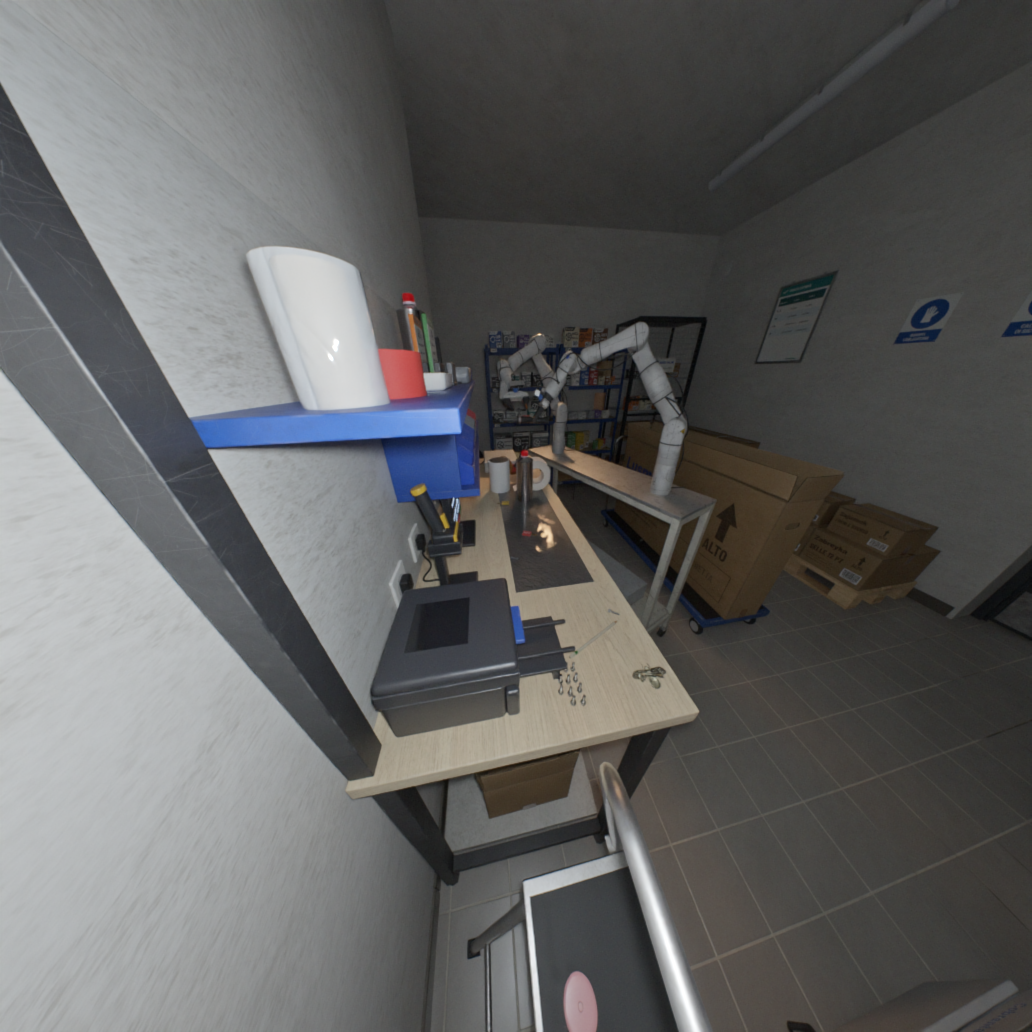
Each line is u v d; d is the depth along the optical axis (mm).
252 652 236
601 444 3501
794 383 2379
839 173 1953
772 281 2482
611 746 1122
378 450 554
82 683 154
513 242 2710
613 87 1389
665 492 1188
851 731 1134
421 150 1767
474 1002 657
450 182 2071
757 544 1258
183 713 204
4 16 123
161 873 181
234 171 288
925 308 1624
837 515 1786
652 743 512
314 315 189
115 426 144
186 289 201
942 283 1553
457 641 416
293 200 387
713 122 1590
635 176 2040
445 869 710
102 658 164
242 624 220
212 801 218
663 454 1126
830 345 2106
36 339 123
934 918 726
